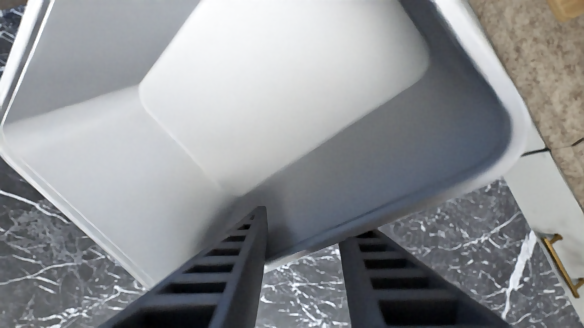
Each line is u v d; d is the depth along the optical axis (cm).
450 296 7.5
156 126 20.1
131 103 19.4
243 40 15.8
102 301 40.3
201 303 7.7
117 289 40.8
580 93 58.7
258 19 15.1
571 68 59.1
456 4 6.6
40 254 39.5
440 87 12.0
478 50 6.9
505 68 60.4
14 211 39.5
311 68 15.4
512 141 7.6
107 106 18.3
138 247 17.1
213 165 20.6
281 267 46.1
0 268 38.3
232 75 17.0
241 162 19.7
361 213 10.5
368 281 8.2
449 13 6.7
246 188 20.7
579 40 60.6
